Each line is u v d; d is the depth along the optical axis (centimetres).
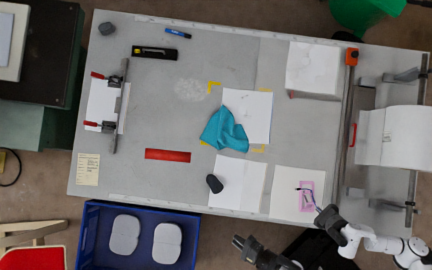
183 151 194.4
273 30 284.3
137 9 285.2
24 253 230.9
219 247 275.7
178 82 196.4
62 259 230.1
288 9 285.2
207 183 192.8
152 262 233.8
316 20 284.7
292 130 195.0
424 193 277.8
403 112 168.3
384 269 274.9
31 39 192.5
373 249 156.7
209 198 193.1
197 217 207.5
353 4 230.9
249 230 276.3
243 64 196.9
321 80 196.4
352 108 192.7
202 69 196.7
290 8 285.2
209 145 194.6
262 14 285.0
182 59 197.0
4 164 278.8
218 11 285.1
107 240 234.5
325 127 195.1
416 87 196.2
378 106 195.7
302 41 197.4
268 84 196.3
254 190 193.3
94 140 194.7
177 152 194.3
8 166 278.8
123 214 232.6
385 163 172.7
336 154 194.4
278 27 284.4
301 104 195.8
